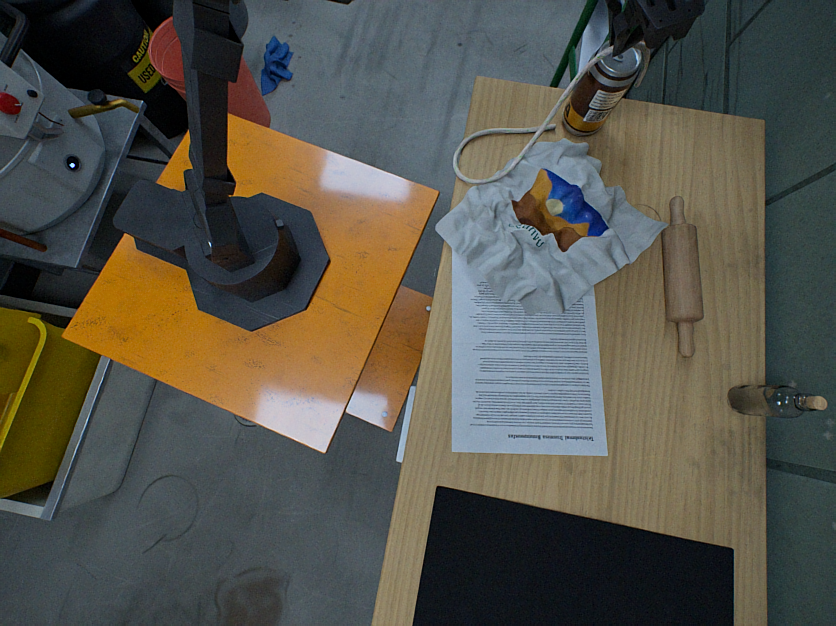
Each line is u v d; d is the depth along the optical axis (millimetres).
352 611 1233
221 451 1341
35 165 920
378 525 1287
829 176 485
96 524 1293
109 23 1191
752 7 687
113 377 1191
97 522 1295
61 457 1126
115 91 1348
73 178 1006
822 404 398
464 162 575
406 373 1383
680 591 448
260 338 526
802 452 456
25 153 897
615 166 572
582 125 553
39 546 1280
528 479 478
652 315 522
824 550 414
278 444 1345
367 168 582
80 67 1239
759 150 576
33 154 911
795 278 505
